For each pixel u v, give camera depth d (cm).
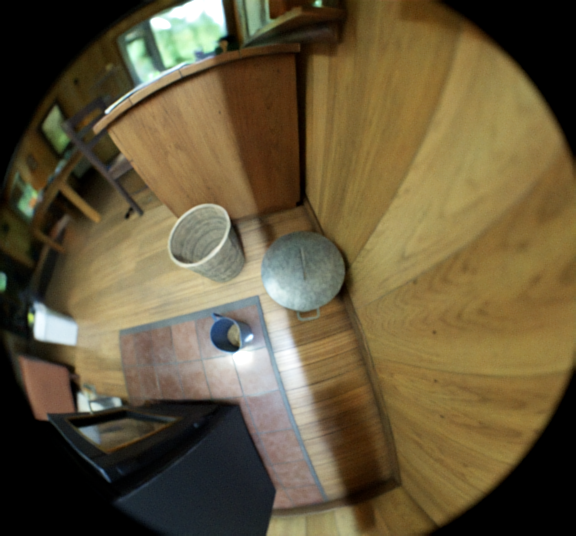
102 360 58.7
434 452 16.7
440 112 10.4
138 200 108.0
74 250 98.8
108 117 18.3
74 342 59.3
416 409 27.7
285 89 35.1
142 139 32.0
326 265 49.2
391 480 31.4
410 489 18.7
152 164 41.1
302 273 48.3
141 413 31.1
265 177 65.2
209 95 30.3
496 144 6.1
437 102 9.9
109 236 96.5
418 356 27.8
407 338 31.5
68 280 84.0
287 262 49.9
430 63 6.6
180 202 60.6
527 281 6.4
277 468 41.6
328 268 48.8
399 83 12.7
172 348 63.9
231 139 45.9
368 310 50.2
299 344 65.0
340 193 46.6
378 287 40.8
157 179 46.9
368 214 36.1
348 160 35.7
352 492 32.1
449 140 11.5
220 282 76.1
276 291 47.7
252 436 48.8
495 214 9.4
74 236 108.8
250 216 86.0
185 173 50.4
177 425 27.4
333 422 51.3
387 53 10.2
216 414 43.9
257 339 65.4
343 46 15.3
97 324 68.1
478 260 13.1
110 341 64.4
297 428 50.5
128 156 33.8
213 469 20.9
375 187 30.1
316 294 46.4
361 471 38.3
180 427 26.4
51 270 93.8
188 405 50.3
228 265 64.2
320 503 29.6
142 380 56.4
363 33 9.8
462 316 16.5
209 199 65.5
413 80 10.5
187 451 19.5
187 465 16.1
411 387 30.5
